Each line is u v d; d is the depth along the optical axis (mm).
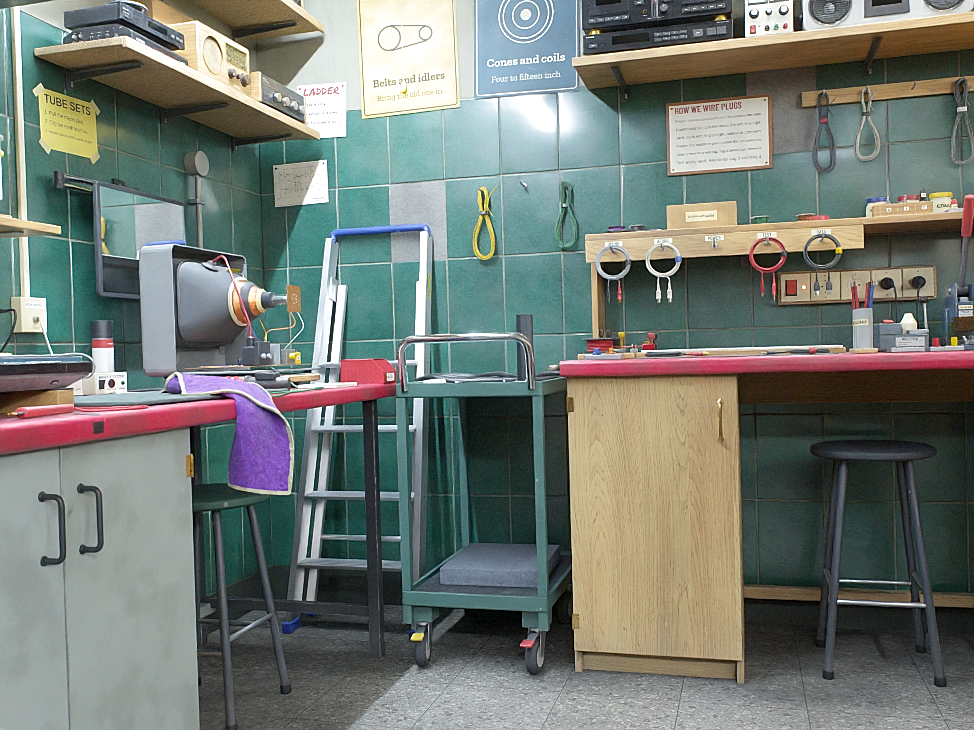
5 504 1308
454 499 3191
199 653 2212
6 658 1304
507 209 3113
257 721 2250
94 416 1448
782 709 2233
